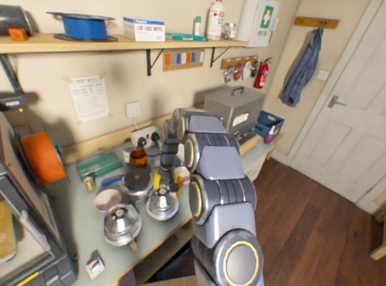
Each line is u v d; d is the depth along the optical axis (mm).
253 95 943
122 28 777
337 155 1951
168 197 648
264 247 1499
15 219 561
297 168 2330
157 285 515
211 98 861
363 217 1847
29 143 467
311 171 2212
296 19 1802
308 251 1508
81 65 736
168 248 891
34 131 731
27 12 566
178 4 902
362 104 1669
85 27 546
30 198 381
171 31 946
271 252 1472
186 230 998
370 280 1375
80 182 792
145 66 938
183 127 250
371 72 1557
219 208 171
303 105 2031
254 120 1050
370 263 1478
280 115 2262
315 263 1436
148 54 909
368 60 1551
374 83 1566
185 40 819
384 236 1531
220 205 172
